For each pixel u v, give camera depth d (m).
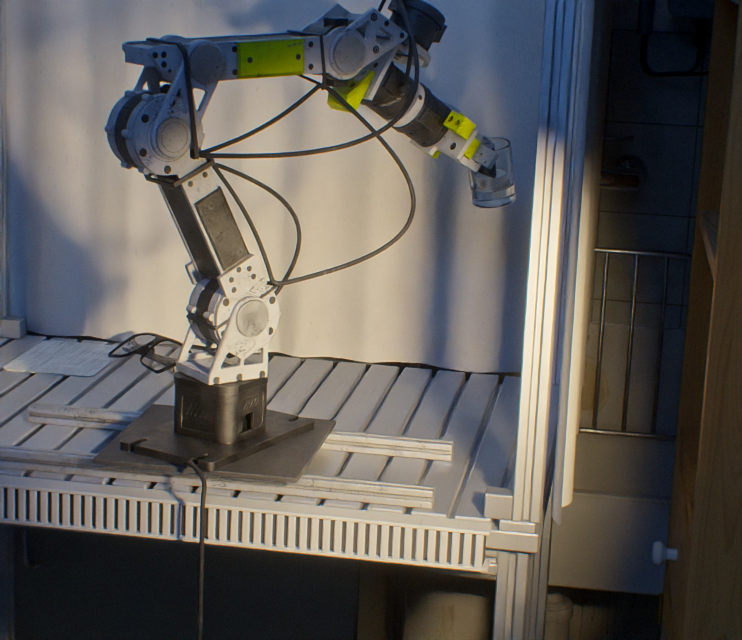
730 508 1.873
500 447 2.053
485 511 1.802
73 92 2.418
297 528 1.811
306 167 2.375
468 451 2.031
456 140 2.000
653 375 2.921
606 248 2.884
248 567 2.668
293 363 2.397
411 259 2.397
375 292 2.399
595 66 1.761
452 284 2.381
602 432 2.931
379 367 2.397
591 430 2.933
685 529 2.020
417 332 2.422
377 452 2.001
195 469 1.810
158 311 2.461
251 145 2.378
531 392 1.771
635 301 2.892
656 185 2.860
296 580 2.661
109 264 2.459
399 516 1.807
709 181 2.286
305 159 2.373
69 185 2.447
